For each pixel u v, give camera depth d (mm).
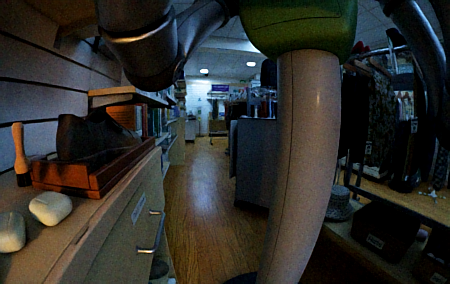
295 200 307
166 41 142
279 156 343
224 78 7013
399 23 134
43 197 89
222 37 3391
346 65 616
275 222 349
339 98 275
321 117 272
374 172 1770
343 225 659
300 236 308
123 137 317
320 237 989
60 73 318
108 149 249
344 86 616
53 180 133
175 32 151
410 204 957
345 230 615
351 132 674
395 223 387
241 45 3498
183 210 1466
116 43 108
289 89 301
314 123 277
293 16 225
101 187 158
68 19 240
